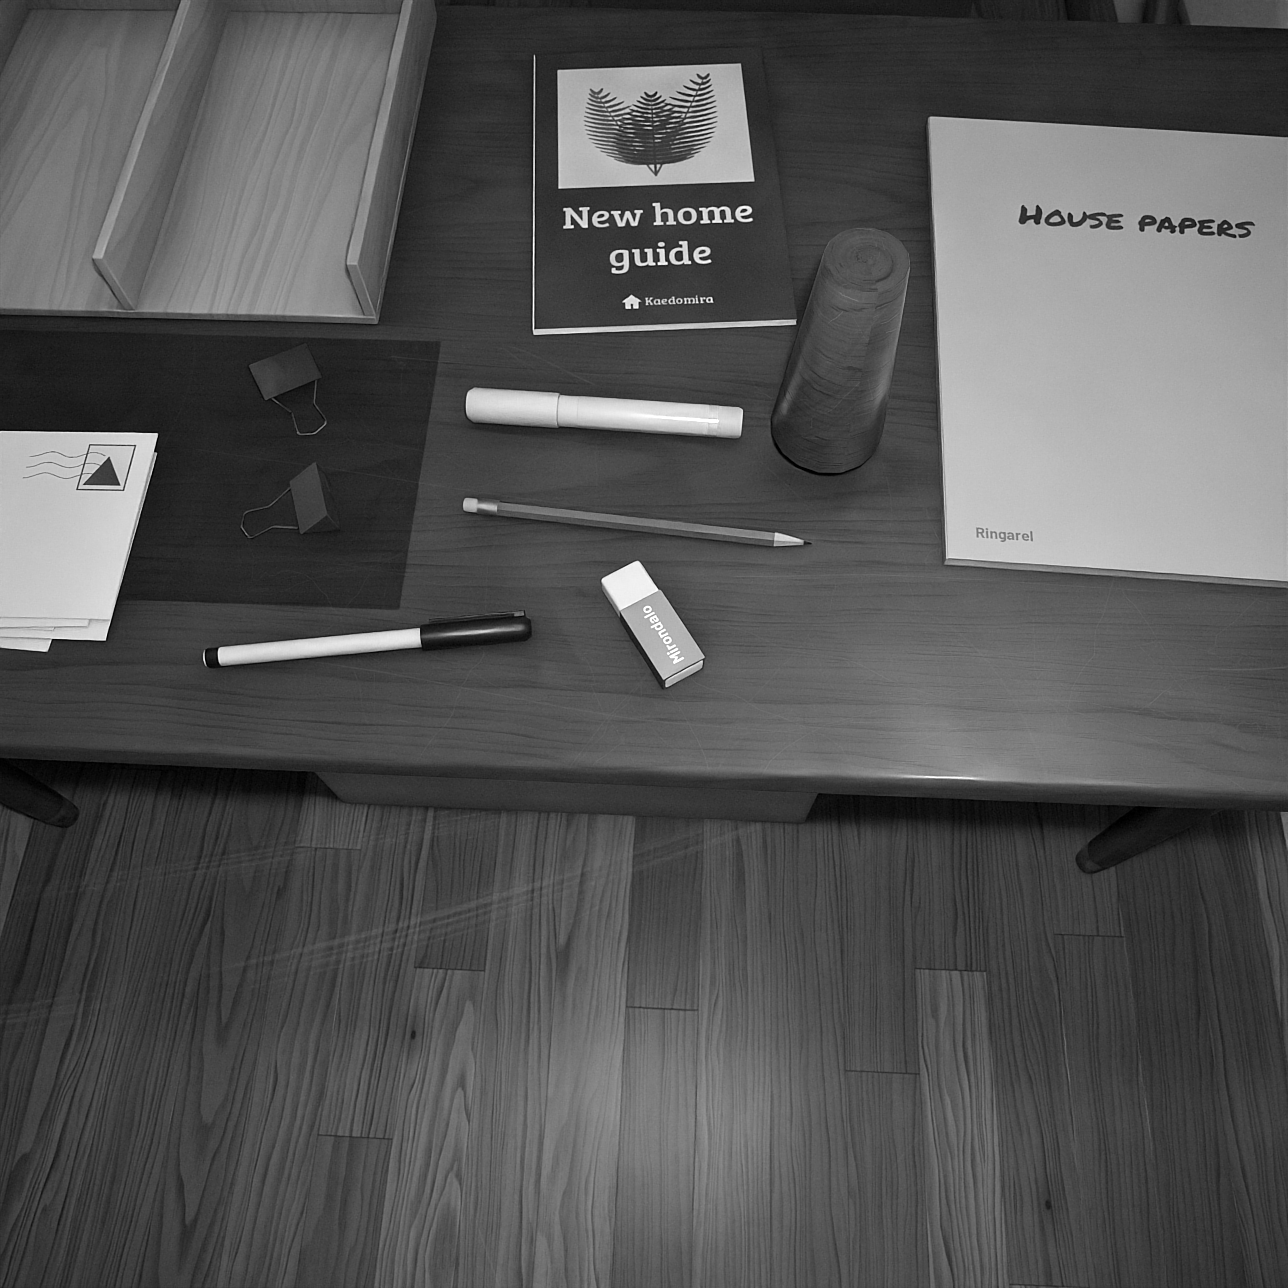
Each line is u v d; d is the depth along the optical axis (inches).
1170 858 34.92
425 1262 30.38
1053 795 18.76
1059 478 20.70
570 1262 30.35
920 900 34.45
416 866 35.04
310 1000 33.34
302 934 34.17
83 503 20.77
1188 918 34.12
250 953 33.94
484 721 19.04
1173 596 19.93
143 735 18.99
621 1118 31.89
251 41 26.09
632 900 34.53
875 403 18.60
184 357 22.42
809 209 23.96
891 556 20.33
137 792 36.14
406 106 24.20
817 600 19.96
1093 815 35.53
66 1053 32.75
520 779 19.34
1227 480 20.66
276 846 35.35
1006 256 23.01
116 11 26.62
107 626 19.78
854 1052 32.59
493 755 18.78
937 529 20.56
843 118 25.13
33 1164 31.48
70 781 36.32
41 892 34.78
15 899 34.69
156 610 20.00
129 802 36.00
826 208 23.97
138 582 20.24
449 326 22.69
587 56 25.84
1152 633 19.63
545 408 21.02
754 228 23.52
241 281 22.95
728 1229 30.66
